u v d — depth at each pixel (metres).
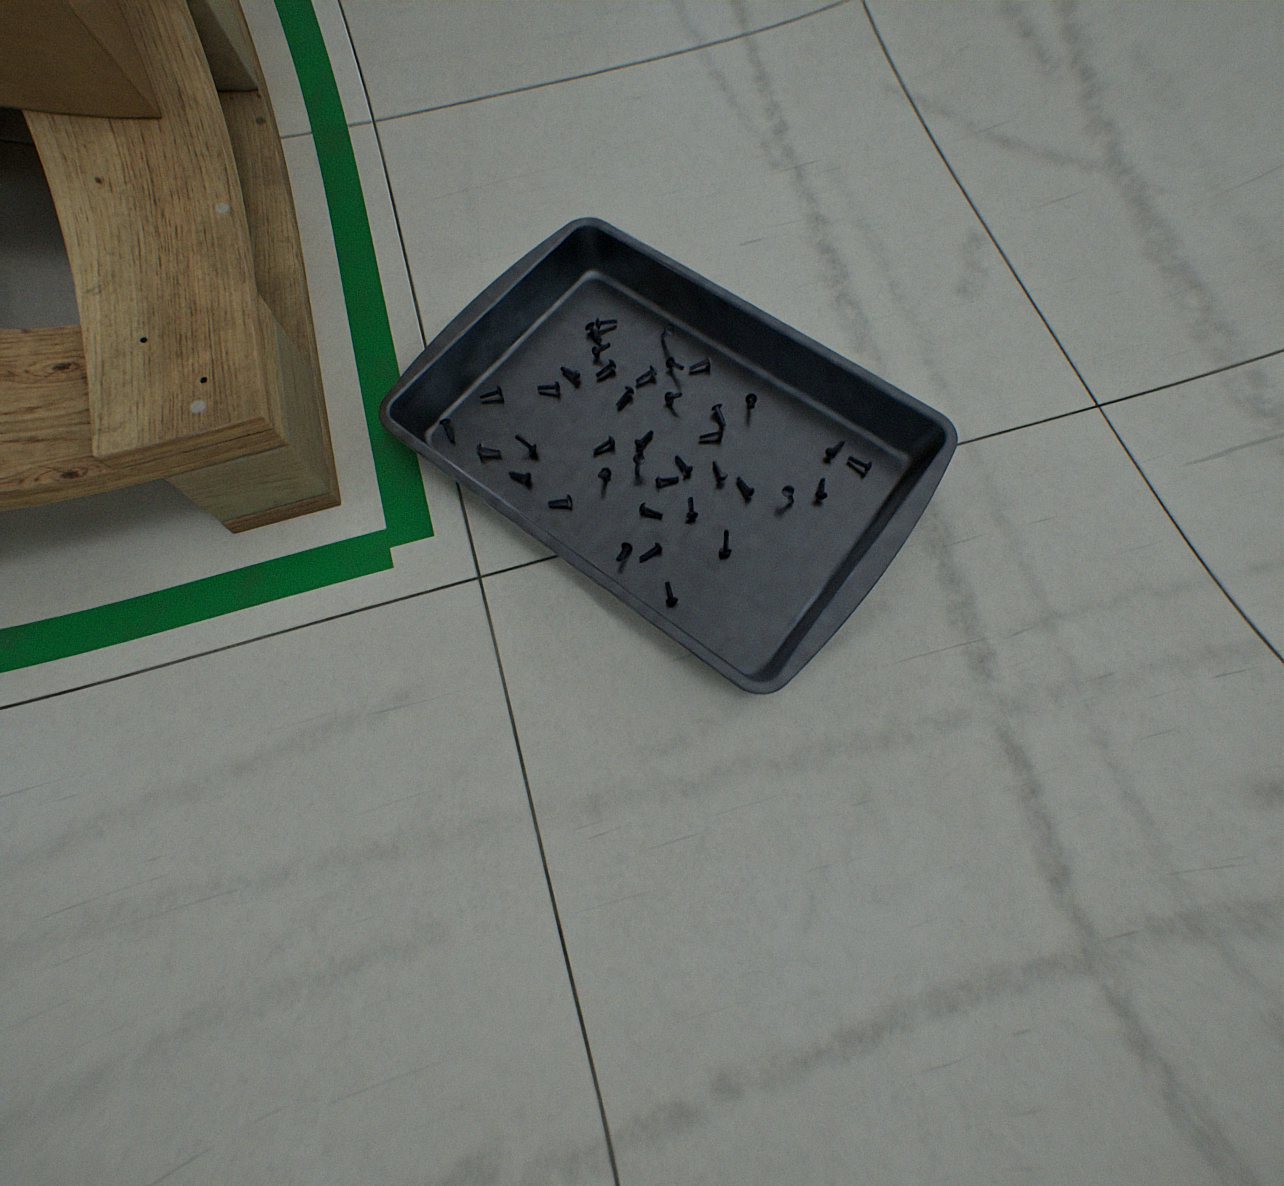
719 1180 0.456
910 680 0.566
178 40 0.631
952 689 0.563
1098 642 0.573
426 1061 0.482
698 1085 0.473
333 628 0.595
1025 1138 0.463
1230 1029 0.485
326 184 0.777
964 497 0.622
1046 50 0.806
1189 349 0.669
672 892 0.516
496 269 0.728
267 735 0.564
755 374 0.672
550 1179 0.459
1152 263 0.705
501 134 0.799
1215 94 0.764
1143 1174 0.462
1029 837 0.522
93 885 0.529
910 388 0.663
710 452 0.644
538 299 0.687
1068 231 0.725
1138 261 0.707
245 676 0.582
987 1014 0.484
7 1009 0.508
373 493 0.639
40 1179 0.479
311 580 0.610
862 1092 0.470
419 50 0.848
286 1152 0.470
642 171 0.772
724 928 0.507
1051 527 0.609
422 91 0.825
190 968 0.507
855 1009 0.486
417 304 0.715
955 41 0.822
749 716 0.559
